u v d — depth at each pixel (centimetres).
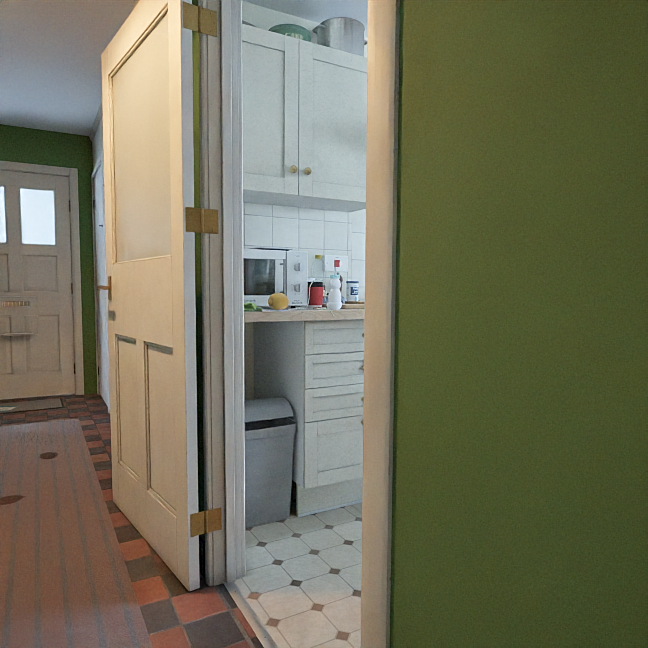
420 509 75.5
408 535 78.2
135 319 198.4
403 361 78.0
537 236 56.4
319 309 215.2
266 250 219.4
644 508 47.2
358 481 238.1
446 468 70.4
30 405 431.2
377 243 80.3
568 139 52.7
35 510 227.2
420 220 73.5
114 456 231.2
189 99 155.8
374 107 79.3
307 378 213.6
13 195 443.4
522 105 57.5
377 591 83.9
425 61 71.4
